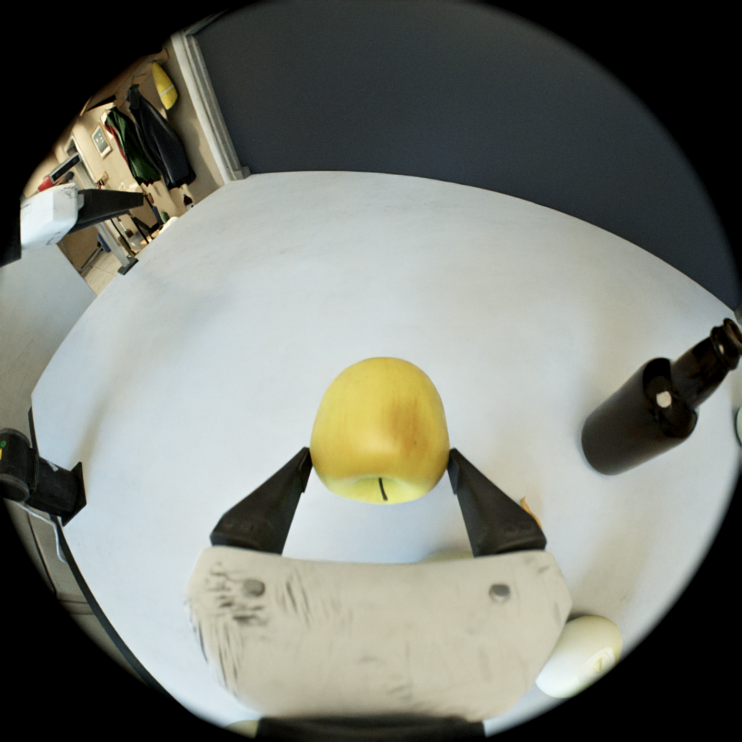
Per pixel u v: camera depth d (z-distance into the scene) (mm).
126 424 306
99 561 199
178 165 1221
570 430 235
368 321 338
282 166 695
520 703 99
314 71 401
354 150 567
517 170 430
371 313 344
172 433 290
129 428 302
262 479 252
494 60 258
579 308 311
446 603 55
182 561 209
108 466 273
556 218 432
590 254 369
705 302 284
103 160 1544
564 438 232
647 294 311
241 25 286
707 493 145
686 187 208
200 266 477
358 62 358
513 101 314
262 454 266
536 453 231
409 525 217
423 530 213
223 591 55
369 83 398
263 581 61
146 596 182
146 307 443
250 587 57
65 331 711
